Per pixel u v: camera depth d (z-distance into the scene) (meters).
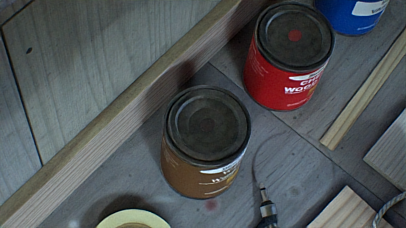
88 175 0.941
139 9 0.775
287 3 0.957
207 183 0.894
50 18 0.631
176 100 0.877
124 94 0.895
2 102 0.659
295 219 0.948
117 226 0.896
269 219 0.927
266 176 0.972
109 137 0.911
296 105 1.007
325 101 1.033
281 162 0.983
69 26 0.670
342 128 1.012
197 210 0.941
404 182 0.973
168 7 0.838
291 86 0.949
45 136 0.793
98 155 0.922
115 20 0.744
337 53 1.072
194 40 0.941
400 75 1.066
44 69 0.686
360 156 0.998
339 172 0.984
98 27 0.722
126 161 0.962
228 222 0.937
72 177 0.895
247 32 1.074
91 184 0.943
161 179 0.955
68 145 0.857
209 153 0.850
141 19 0.797
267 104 1.006
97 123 0.874
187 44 0.937
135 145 0.974
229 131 0.866
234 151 0.849
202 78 1.031
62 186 0.887
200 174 0.866
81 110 0.829
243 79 1.032
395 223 0.958
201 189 0.913
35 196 0.833
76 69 0.745
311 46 0.932
